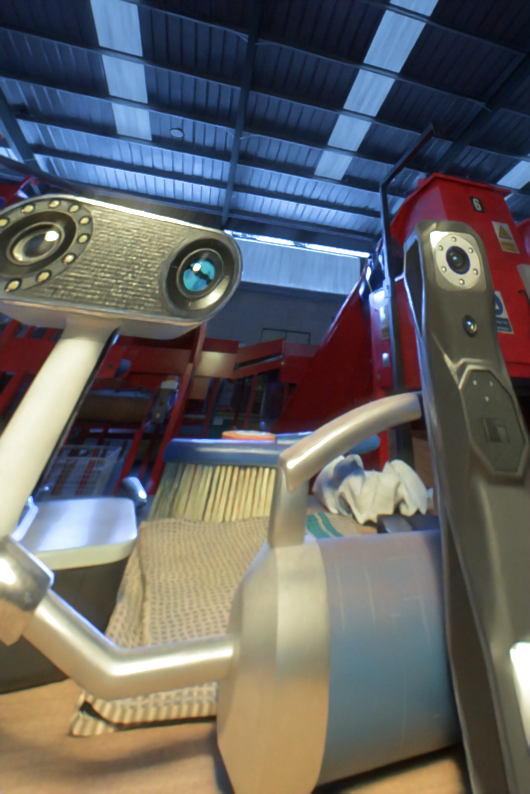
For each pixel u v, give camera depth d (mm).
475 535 125
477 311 182
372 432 187
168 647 121
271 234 9980
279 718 109
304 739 109
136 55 6086
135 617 174
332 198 9276
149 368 3575
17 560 119
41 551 162
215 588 198
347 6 5398
